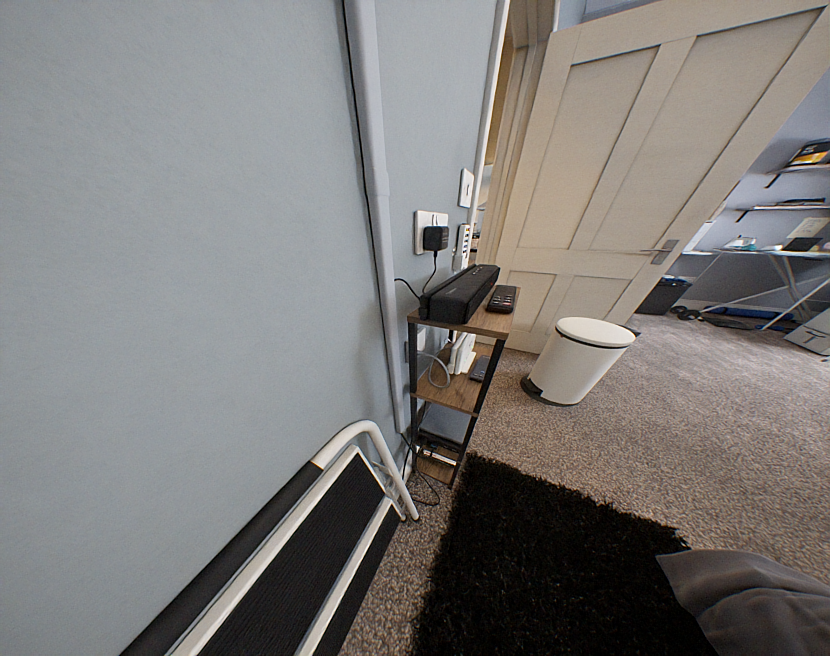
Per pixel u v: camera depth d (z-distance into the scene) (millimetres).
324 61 160
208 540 192
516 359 1630
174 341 132
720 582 447
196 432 157
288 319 197
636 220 1042
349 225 228
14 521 101
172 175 112
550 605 560
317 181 182
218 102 119
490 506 756
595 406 1208
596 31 786
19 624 111
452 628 520
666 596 574
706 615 450
